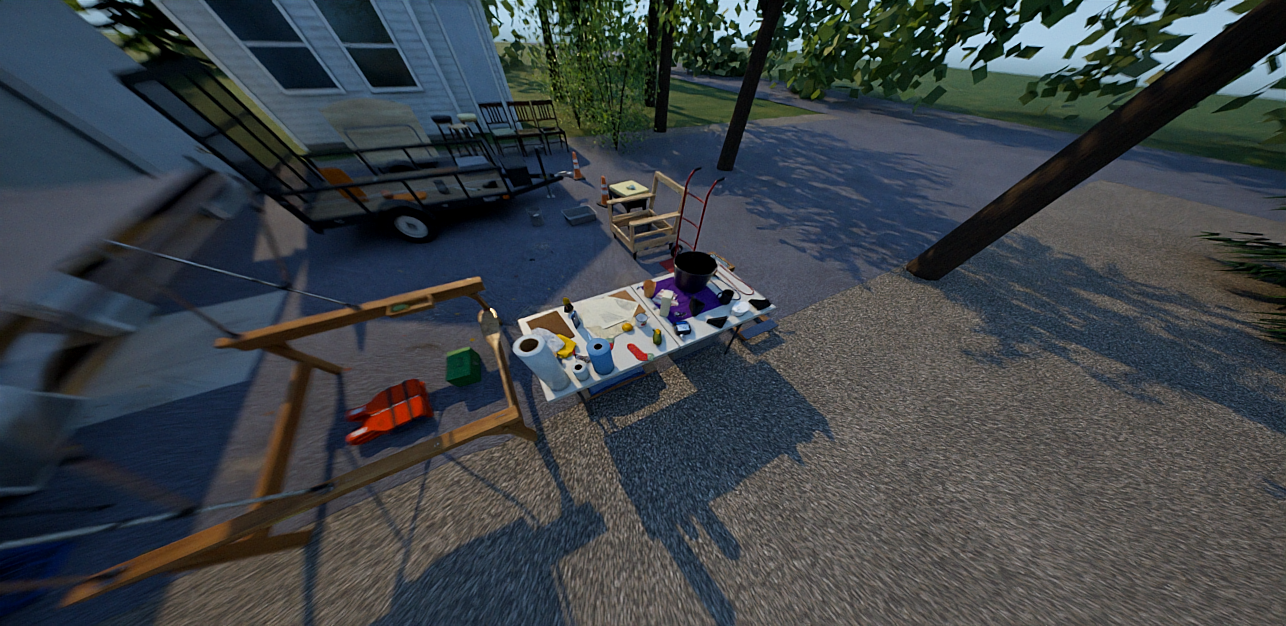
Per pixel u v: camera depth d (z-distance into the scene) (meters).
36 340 0.493
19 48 2.462
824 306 2.840
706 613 1.319
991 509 1.654
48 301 1.982
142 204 0.795
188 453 1.710
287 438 1.571
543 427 1.897
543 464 1.738
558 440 1.841
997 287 3.161
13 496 1.534
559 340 1.494
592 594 1.350
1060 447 1.924
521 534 1.498
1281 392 2.303
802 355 2.397
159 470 1.643
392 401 1.871
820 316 2.737
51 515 1.483
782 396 2.121
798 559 1.466
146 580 1.329
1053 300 3.034
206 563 1.096
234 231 3.408
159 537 1.437
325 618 1.267
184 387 2.003
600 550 1.464
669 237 3.218
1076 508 1.673
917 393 2.179
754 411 2.029
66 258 0.625
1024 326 2.739
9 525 1.450
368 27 4.611
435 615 1.285
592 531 1.518
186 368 2.108
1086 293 3.141
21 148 2.309
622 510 1.588
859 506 1.641
